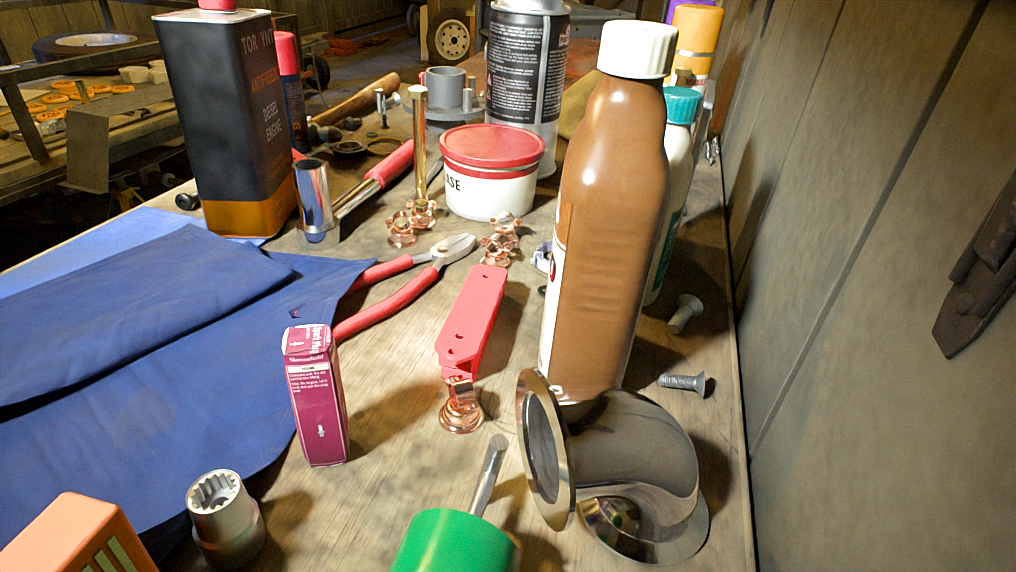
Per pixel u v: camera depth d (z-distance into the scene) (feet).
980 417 0.491
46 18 9.691
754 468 1.095
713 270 1.717
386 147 2.465
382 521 0.949
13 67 7.889
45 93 7.116
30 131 5.214
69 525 0.620
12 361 1.198
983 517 0.461
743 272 1.601
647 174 0.894
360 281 1.503
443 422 1.136
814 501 0.790
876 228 0.789
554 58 1.986
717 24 2.227
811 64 1.361
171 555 0.880
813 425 0.854
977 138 0.592
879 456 0.644
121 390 1.163
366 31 19.724
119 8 10.907
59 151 5.573
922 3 0.804
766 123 1.757
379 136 2.582
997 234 0.486
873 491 0.640
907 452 0.590
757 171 1.728
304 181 1.578
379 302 1.418
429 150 2.463
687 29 2.242
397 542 0.919
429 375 1.257
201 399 1.154
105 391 1.157
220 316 1.374
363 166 2.267
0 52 8.084
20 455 1.015
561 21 1.929
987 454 0.473
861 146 0.915
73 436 1.058
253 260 1.538
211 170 1.570
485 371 1.278
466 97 2.525
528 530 0.949
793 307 1.078
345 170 2.222
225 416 1.119
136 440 1.058
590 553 0.921
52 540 0.605
